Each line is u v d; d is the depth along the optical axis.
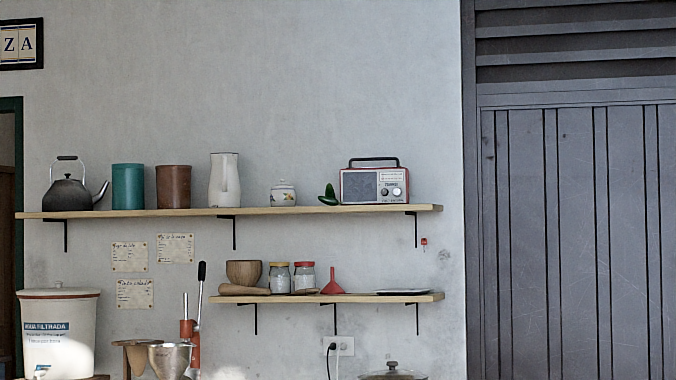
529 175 4.519
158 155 4.828
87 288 4.686
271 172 4.715
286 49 4.717
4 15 5.010
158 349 4.110
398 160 4.509
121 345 4.636
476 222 4.542
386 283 4.593
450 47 4.565
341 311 4.631
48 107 4.948
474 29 4.568
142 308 4.820
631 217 4.427
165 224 4.811
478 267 4.535
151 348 4.127
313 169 4.675
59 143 4.931
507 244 4.547
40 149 4.951
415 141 4.585
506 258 4.546
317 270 4.658
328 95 4.671
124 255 4.846
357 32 4.652
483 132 4.565
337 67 4.666
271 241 4.706
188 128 4.802
